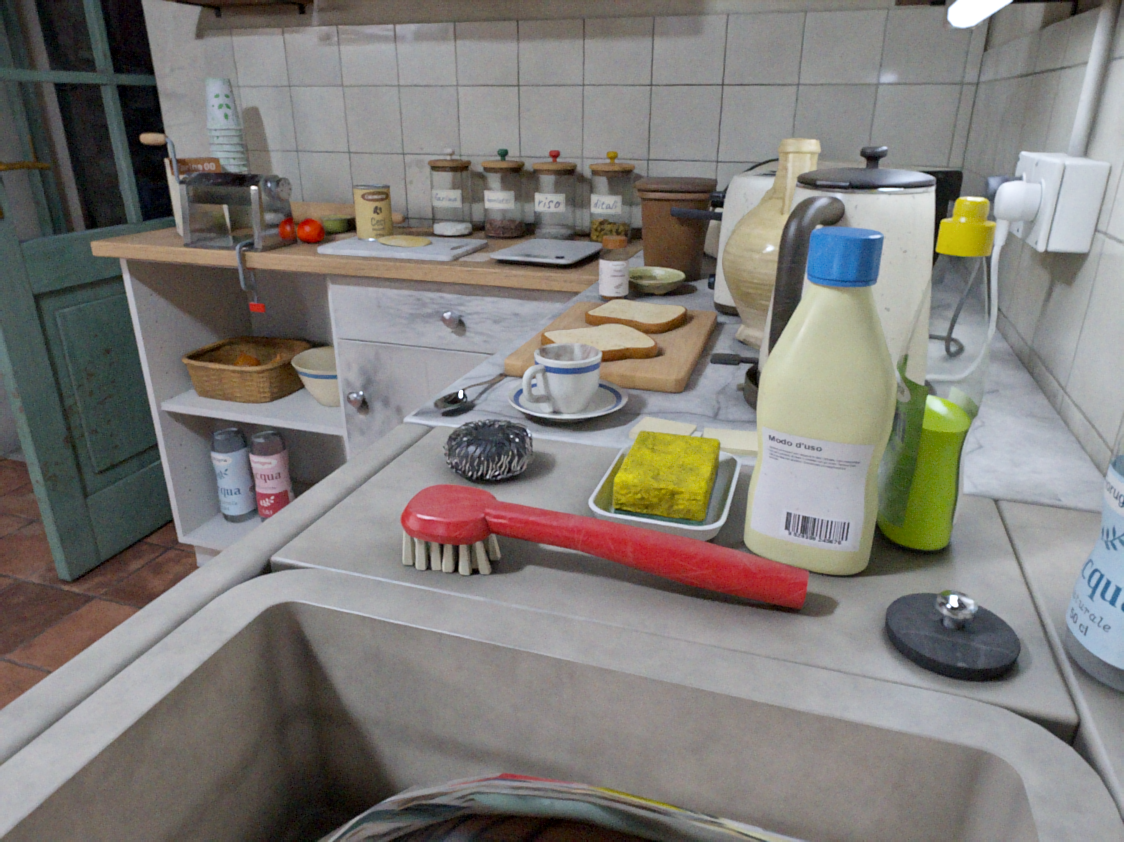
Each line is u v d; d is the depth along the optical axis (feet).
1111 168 2.310
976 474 2.065
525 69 5.603
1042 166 2.498
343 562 1.652
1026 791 1.108
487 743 1.504
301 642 1.564
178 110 6.653
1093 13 2.668
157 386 6.150
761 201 3.005
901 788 1.249
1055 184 2.361
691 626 1.453
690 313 3.435
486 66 5.682
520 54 5.577
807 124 5.166
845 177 2.173
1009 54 3.965
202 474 6.731
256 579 1.590
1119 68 2.348
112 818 1.206
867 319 1.435
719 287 3.619
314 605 1.517
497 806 0.187
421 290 4.986
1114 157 2.297
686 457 1.853
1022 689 1.299
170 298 6.169
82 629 6.051
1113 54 2.416
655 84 5.369
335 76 6.068
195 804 1.381
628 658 1.367
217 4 6.029
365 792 1.672
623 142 5.572
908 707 1.258
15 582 6.652
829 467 1.528
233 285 6.817
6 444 9.109
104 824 1.192
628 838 0.175
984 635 1.373
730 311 3.599
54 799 1.102
